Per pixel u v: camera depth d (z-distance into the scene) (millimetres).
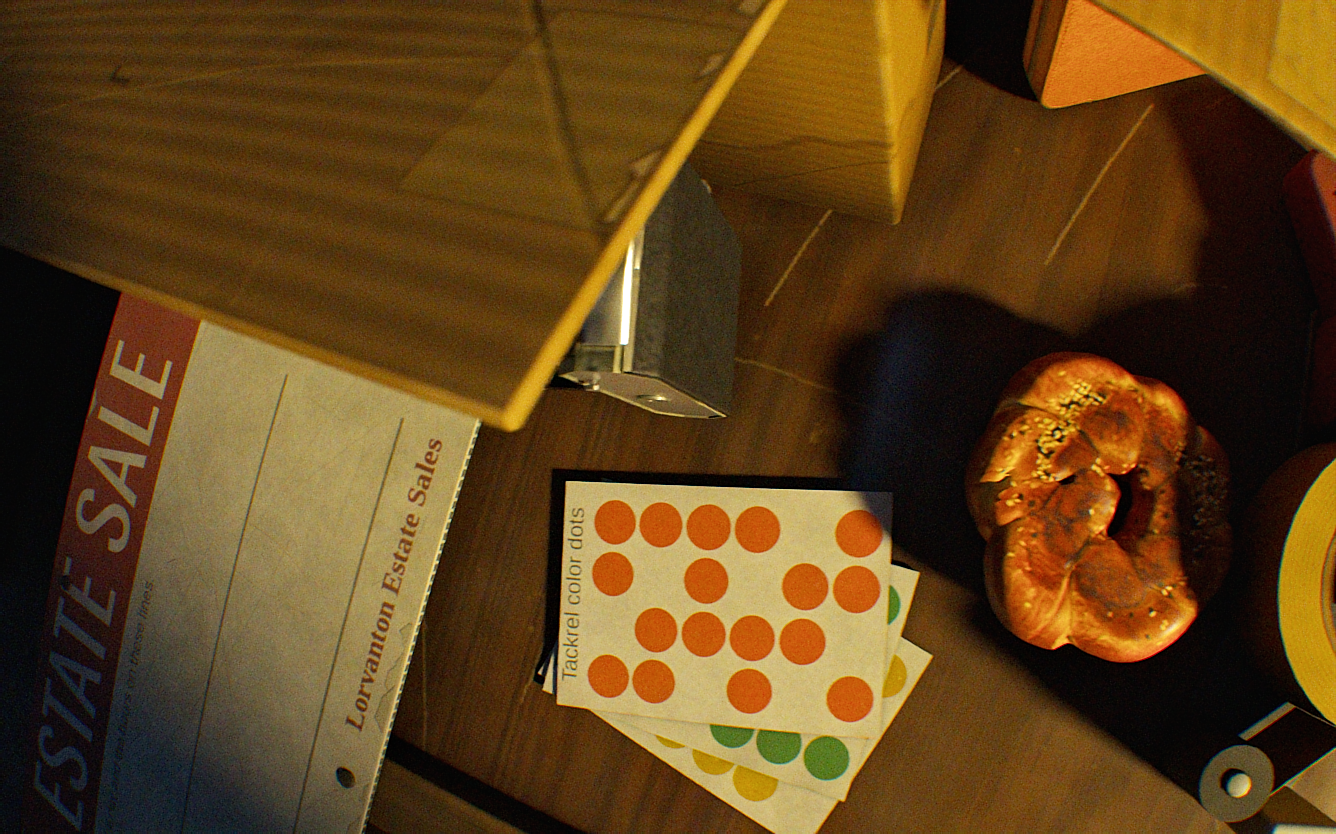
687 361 266
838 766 312
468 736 367
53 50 166
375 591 364
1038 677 296
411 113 118
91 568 431
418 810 351
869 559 317
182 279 105
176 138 127
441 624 377
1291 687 229
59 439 1549
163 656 404
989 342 316
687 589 338
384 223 104
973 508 285
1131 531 266
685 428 351
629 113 110
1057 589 262
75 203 122
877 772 311
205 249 108
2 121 149
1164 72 289
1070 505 267
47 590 1522
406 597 358
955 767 301
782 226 347
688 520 341
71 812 424
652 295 239
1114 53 270
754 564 330
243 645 386
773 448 339
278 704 376
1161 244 297
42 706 439
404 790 354
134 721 409
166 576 408
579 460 364
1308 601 222
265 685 379
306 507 381
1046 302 310
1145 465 264
